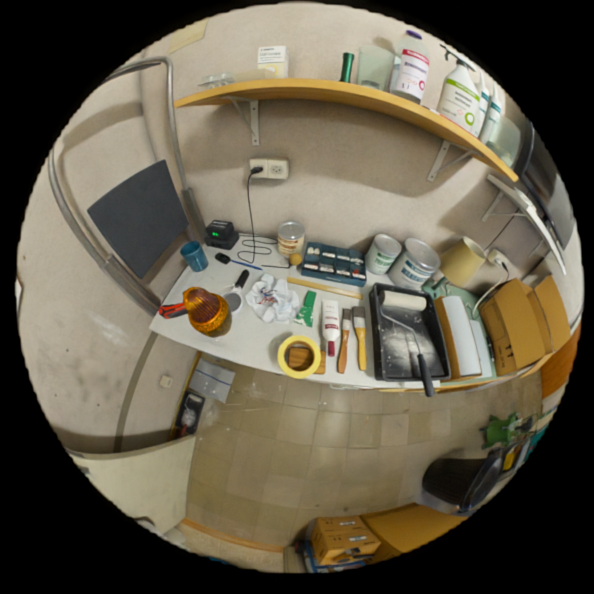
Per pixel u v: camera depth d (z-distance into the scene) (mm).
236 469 657
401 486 559
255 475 649
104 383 328
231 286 528
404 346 413
